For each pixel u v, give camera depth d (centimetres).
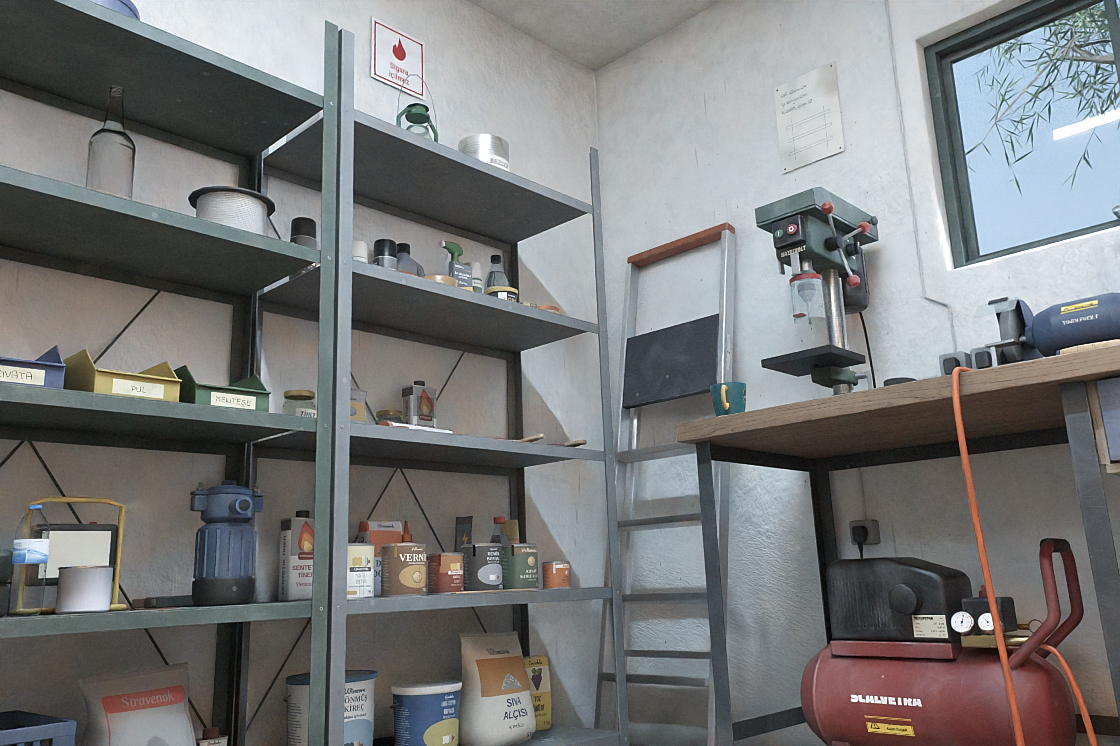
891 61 262.5
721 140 301.6
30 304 189.1
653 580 296.3
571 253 319.4
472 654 226.1
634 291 313.2
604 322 260.7
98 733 159.7
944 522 234.0
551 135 323.7
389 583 200.8
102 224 177.0
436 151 225.5
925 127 253.5
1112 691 204.1
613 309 325.3
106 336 198.8
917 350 245.1
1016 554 221.3
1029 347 202.1
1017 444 220.9
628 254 323.9
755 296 283.8
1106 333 188.4
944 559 232.8
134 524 195.6
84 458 190.9
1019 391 169.4
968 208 252.0
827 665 203.3
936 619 189.0
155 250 191.1
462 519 252.2
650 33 326.9
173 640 197.0
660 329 294.9
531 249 304.4
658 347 292.9
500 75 309.5
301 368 232.0
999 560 223.7
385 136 221.9
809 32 283.4
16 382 151.7
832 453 247.5
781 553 265.1
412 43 281.0
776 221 232.1
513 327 258.0
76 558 165.5
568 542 291.2
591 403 312.3
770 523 269.0
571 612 286.3
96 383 160.0
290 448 222.8
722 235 288.5
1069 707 178.7
